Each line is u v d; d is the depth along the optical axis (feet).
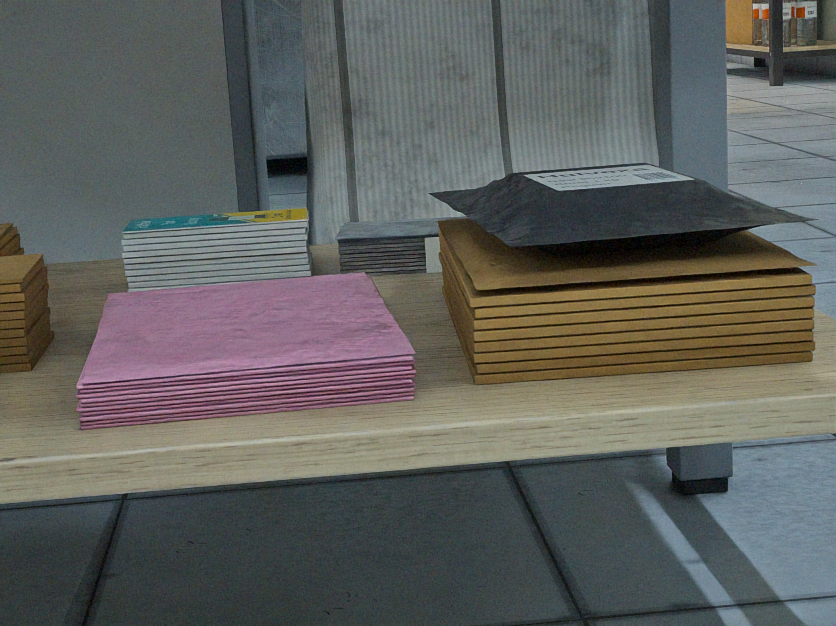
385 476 3.884
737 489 3.631
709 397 2.037
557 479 3.780
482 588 3.123
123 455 1.951
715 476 3.594
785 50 16.068
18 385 2.326
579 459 3.929
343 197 3.498
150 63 3.797
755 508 3.495
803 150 10.305
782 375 2.126
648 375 2.168
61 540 3.554
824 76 17.124
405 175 3.531
